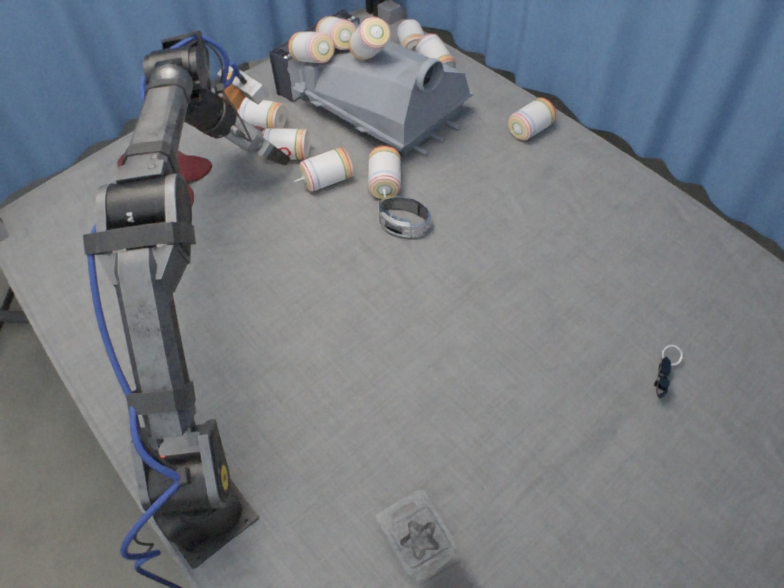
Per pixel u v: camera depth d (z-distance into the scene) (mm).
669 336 832
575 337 837
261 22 1171
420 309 871
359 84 1004
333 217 974
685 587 642
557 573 662
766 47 757
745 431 746
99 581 1358
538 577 661
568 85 1087
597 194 988
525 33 1062
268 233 959
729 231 938
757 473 713
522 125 1029
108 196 571
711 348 818
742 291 871
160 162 598
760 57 773
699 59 855
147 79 746
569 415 772
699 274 891
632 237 935
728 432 747
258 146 922
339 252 933
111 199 569
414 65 937
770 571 643
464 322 856
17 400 1637
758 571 644
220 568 677
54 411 1616
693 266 900
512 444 753
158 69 719
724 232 937
